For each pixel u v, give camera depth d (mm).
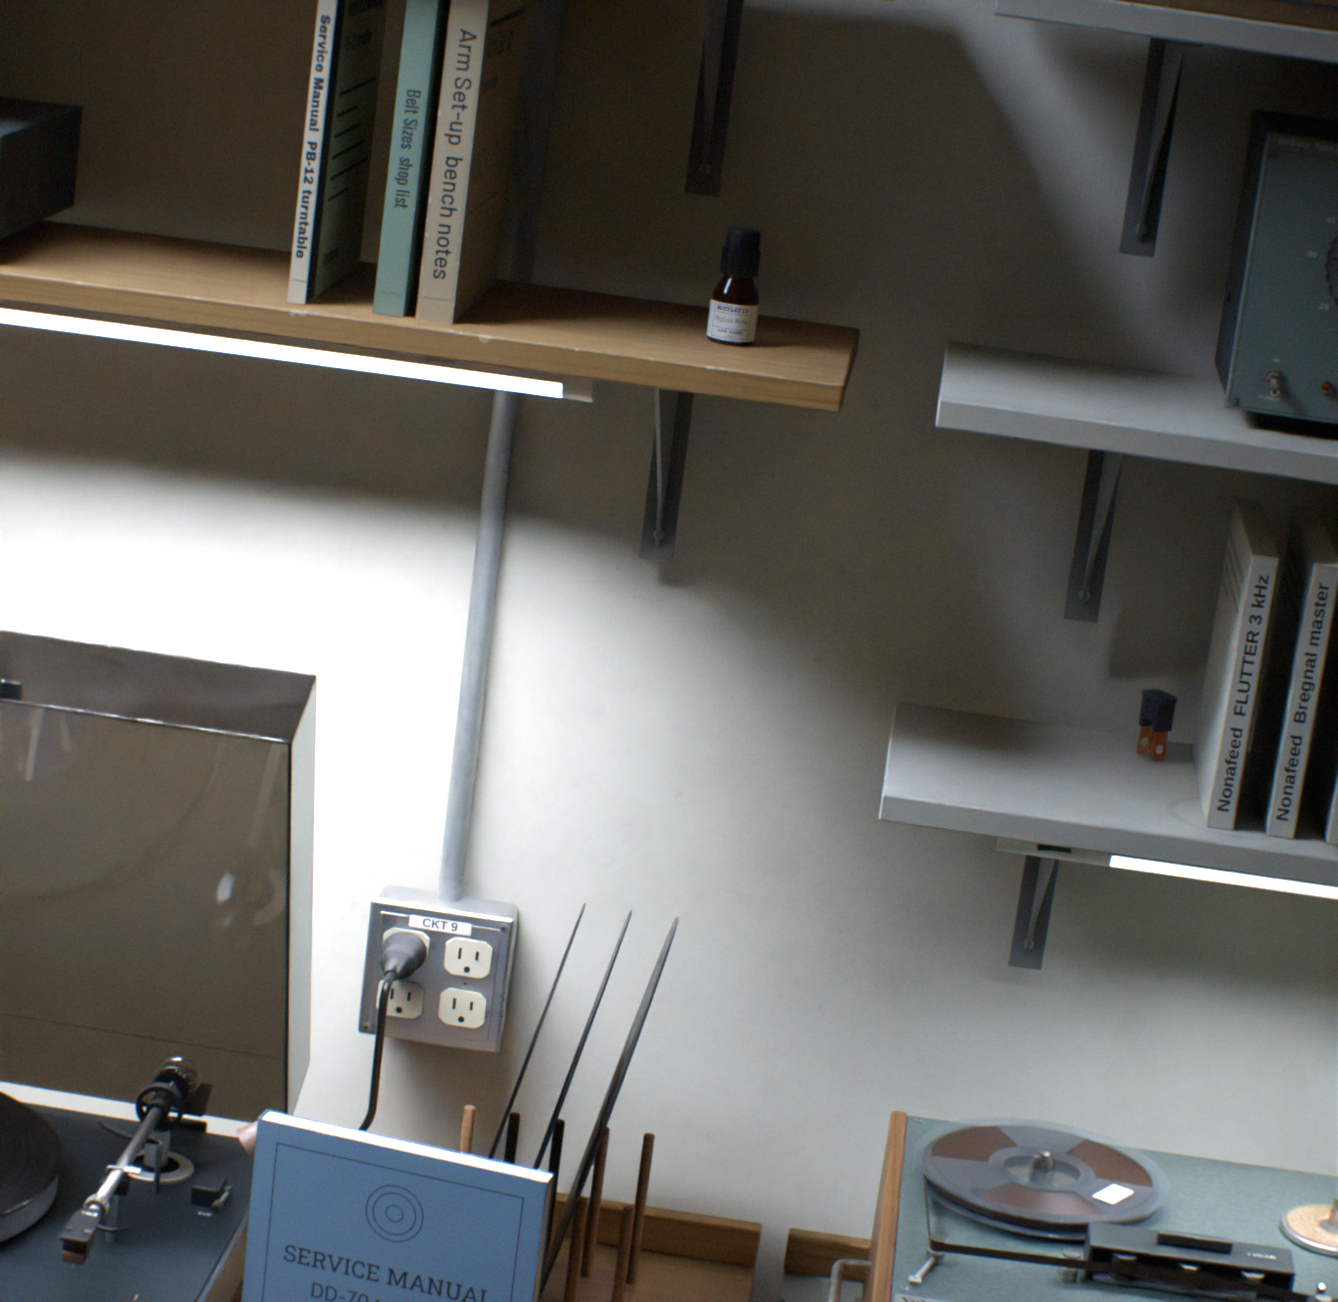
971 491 2450
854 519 2464
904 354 2431
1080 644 2469
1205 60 2360
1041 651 2473
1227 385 2200
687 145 2411
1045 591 2462
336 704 2537
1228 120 2368
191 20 2424
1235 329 2232
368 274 2373
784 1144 2585
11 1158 2345
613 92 2407
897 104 2389
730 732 2511
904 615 2477
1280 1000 2519
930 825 2243
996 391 2224
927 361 2431
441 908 2519
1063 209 2395
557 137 2419
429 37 2176
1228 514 2435
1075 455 2436
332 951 2584
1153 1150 2477
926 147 2394
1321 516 2429
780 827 2525
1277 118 2277
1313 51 2097
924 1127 2470
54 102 2449
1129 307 2407
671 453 2435
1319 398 2194
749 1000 2560
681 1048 2575
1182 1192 2407
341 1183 2167
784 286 2428
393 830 2556
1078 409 2198
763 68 2392
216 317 2209
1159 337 2410
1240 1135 2547
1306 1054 2527
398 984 2532
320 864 2568
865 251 2416
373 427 2483
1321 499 2426
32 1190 2300
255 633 2530
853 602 2479
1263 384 2196
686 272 2433
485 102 2217
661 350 2218
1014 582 2463
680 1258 2563
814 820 2521
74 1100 2636
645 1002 2371
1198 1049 2534
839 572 2474
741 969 2555
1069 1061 2547
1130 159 2382
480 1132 2608
